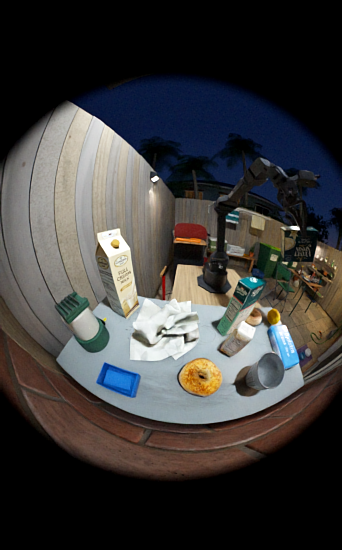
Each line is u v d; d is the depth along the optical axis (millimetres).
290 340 148
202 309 364
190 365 171
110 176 351
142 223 901
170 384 153
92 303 439
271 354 118
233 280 628
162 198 1341
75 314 151
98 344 196
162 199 1350
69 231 263
